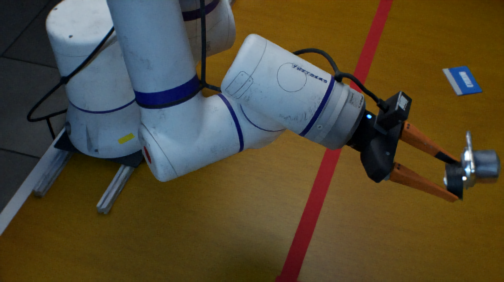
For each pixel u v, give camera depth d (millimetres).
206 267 1261
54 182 1413
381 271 1242
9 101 2649
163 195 1380
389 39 1688
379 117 985
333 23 1739
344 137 992
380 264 1252
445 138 1457
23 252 1298
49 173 1408
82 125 1390
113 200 1366
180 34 988
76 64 1265
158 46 970
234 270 1254
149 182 1404
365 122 1006
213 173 1414
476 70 1600
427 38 1685
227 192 1379
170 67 988
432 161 1415
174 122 1023
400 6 1778
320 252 1274
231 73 972
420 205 1339
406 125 1058
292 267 1254
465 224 1305
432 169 1400
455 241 1280
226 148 1076
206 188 1388
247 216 1336
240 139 1079
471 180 1007
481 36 1683
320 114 979
